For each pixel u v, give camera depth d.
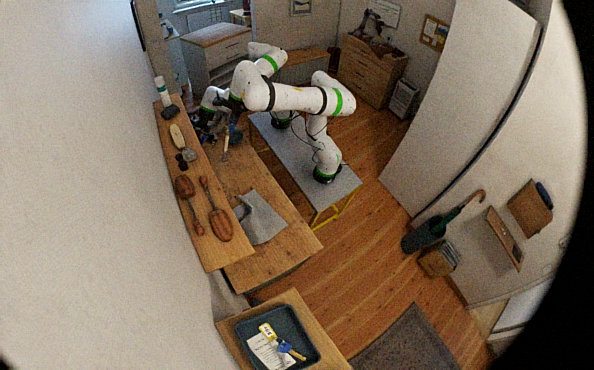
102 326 0.075
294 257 0.882
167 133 0.974
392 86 2.461
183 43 2.589
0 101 0.065
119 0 0.730
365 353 0.763
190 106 2.975
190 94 3.194
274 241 0.952
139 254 0.214
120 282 0.137
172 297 0.225
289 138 1.565
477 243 0.736
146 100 0.915
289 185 1.998
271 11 2.546
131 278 0.161
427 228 1.089
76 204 0.135
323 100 0.772
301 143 1.523
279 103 0.708
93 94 0.264
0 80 0.065
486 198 0.699
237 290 0.780
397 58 2.126
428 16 1.655
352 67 2.819
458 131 0.962
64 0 0.176
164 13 4.166
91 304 0.082
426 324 0.754
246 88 0.693
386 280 1.200
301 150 1.477
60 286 0.066
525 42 0.288
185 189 0.719
